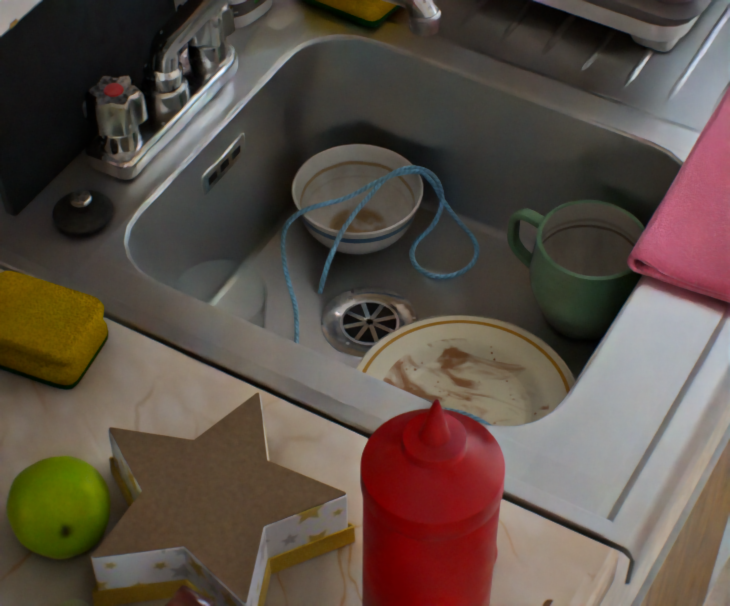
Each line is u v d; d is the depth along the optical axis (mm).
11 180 1306
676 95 1444
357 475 1149
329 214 1543
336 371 1219
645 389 1209
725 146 1374
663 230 1299
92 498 1065
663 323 1253
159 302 1265
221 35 1403
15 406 1189
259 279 1500
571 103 1426
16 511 1061
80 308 1203
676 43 1494
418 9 1269
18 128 1295
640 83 1455
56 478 1062
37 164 1330
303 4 1519
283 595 1082
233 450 1096
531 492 1140
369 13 1484
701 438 1186
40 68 1298
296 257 1519
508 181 1499
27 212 1331
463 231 1544
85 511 1060
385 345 1424
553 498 1137
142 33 1405
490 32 1502
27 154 1315
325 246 1529
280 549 1080
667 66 1471
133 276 1283
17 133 1296
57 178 1358
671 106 1434
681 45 1492
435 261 1517
